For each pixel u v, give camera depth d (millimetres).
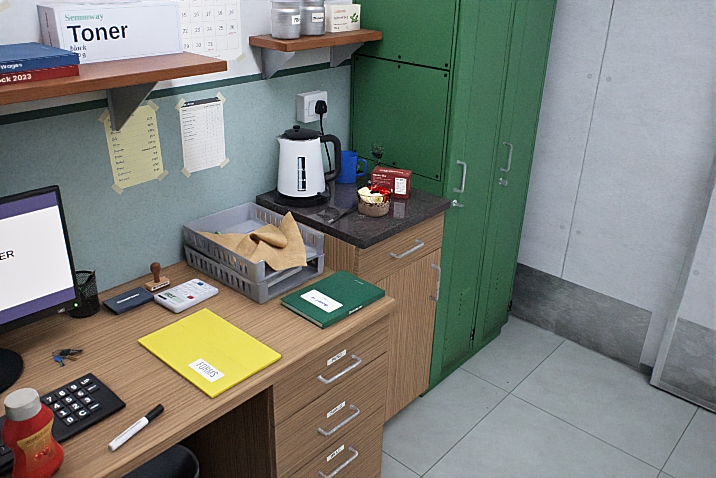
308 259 1784
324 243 1895
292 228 1871
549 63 2540
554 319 2898
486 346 2829
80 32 1376
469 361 2724
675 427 2386
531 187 2768
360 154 2310
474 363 2712
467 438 2301
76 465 1167
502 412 2434
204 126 1833
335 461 1795
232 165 1958
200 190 1894
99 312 1636
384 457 2205
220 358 1460
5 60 1182
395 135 2168
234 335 1544
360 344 1704
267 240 1797
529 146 2469
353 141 2314
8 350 1464
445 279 2280
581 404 2490
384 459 2196
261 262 1645
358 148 2307
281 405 1521
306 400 1594
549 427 2366
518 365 2709
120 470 1174
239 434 1661
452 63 1930
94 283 1608
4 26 1362
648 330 2608
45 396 1304
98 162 1620
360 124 2264
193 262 1853
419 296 2153
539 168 2714
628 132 2413
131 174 1702
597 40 2386
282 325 1606
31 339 1520
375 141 2240
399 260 1985
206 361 1449
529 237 2853
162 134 1737
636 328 2639
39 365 1430
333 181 2199
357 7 2023
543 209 2762
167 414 1297
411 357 2246
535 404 2482
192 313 1645
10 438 1051
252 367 1432
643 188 2441
